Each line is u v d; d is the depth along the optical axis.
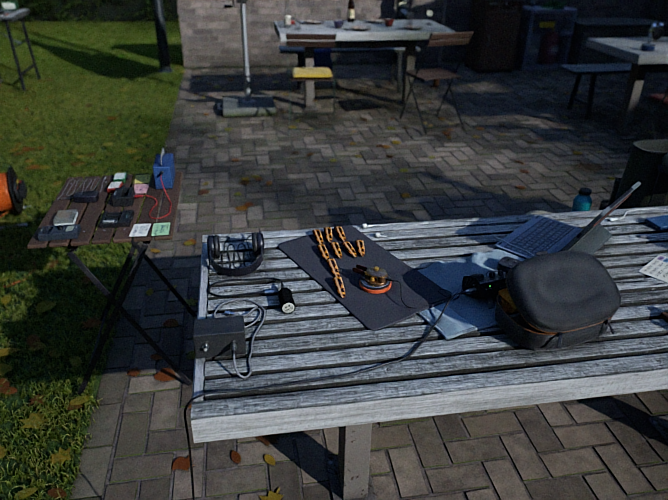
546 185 4.148
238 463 1.989
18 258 3.164
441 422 2.164
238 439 2.079
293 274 1.613
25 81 6.515
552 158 4.635
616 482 1.943
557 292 1.314
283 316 1.441
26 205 3.749
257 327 1.401
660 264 1.683
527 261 1.349
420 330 1.398
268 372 1.273
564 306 1.294
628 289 1.572
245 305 1.480
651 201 2.295
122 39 8.851
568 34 7.279
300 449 2.045
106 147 4.643
